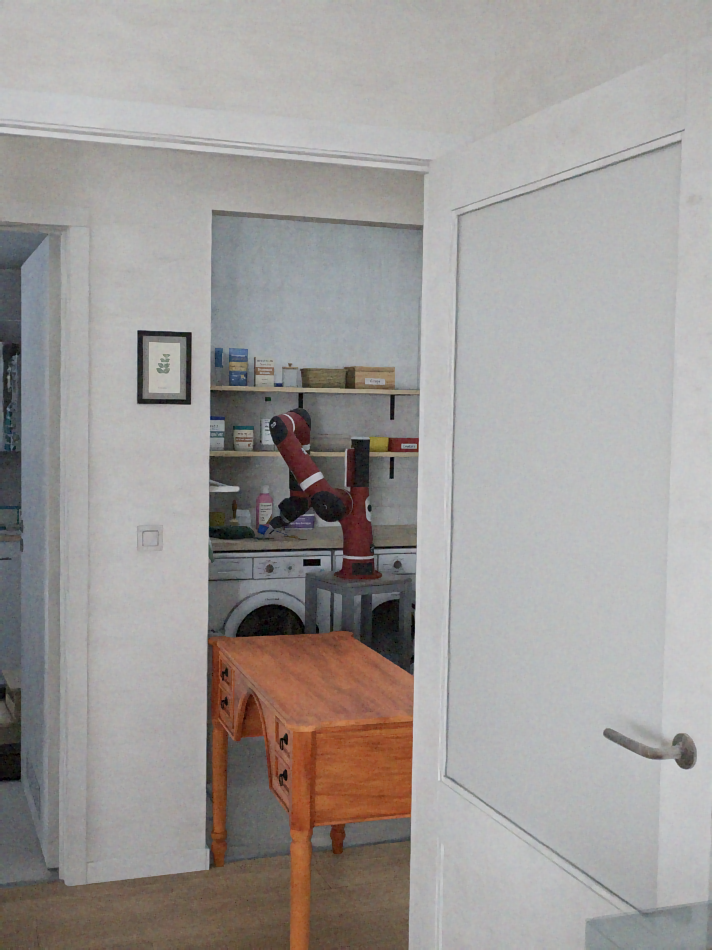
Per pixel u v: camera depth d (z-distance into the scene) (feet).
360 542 16.161
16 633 18.756
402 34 8.014
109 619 11.843
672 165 5.573
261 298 19.047
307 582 16.543
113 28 7.372
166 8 7.474
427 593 8.094
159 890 11.775
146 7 7.432
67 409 11.573
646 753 5.356
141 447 11.843
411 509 20.125
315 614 16.578
